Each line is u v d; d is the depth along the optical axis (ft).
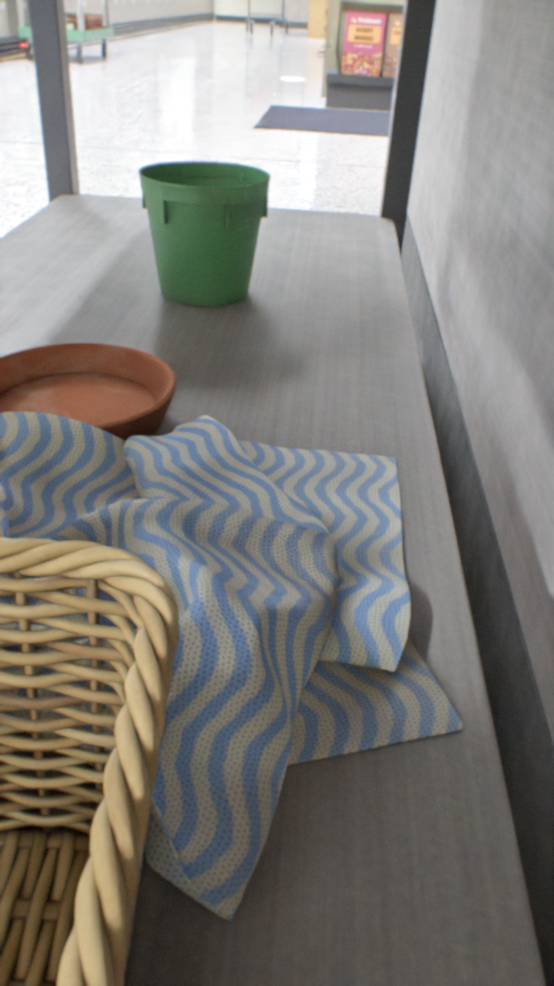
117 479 1.645
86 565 0.763
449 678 1.223
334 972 0.846
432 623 1.329
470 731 1.136
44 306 2.507
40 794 0.918
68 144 3.678
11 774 0.905
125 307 2.538
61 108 3.591
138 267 2.900
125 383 1.998
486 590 2.263
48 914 0.865
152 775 0.567
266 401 2.012
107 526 1.318
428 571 1.449
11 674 0.834
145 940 0.864
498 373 2.390
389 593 1.328
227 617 1.046
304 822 0.997
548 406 1.855
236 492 1.584
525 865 1.701
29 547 0.765
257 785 0.963
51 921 0.863
